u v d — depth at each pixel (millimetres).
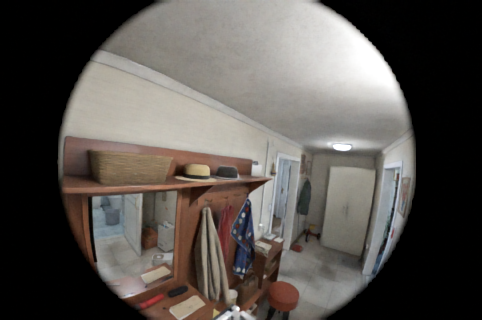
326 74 722
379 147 2365
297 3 373
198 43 608
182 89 1034
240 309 1372
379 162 3017
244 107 1361
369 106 978
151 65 789
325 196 4247
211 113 1294
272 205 2441
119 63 713
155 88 910
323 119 1428
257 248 1880
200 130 1219
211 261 1119
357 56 543
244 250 1712
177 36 568
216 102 1272
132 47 627
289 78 816
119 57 686
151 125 918
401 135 1457
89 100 647
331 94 920
